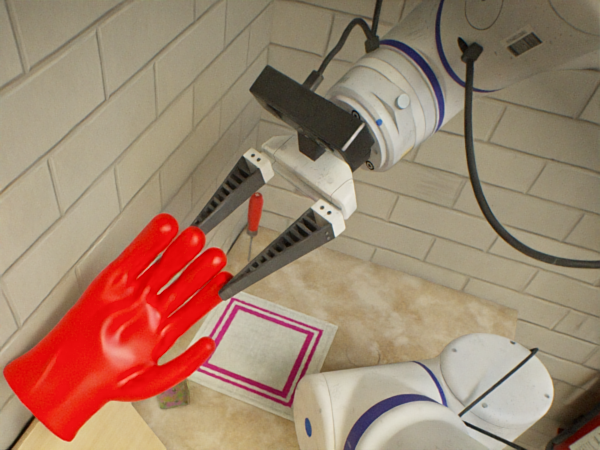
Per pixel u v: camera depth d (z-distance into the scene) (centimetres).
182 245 46.6
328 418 67.4
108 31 50.9
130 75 57.5
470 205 104.2
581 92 82.3
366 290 119.2
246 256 124.0
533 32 33.5
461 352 72.3
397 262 122.3
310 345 109.3
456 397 69.0
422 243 115.5
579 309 111.7
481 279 116.3
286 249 45.2
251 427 97.7
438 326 113.9
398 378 70.8
